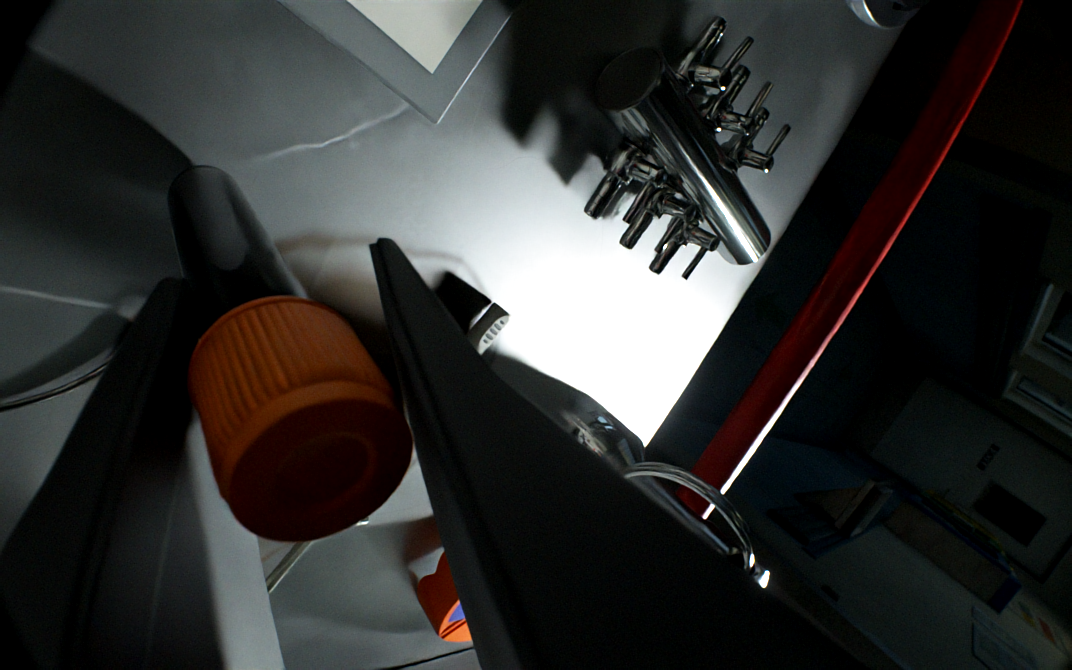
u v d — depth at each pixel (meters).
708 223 0.170
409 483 0.171
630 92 0.125
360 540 0.171
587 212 0.142
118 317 0.096
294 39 0.090
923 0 0.144
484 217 0.136
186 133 0.088
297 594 0.166
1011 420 4.088
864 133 1.535
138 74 0.078
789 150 0.204
